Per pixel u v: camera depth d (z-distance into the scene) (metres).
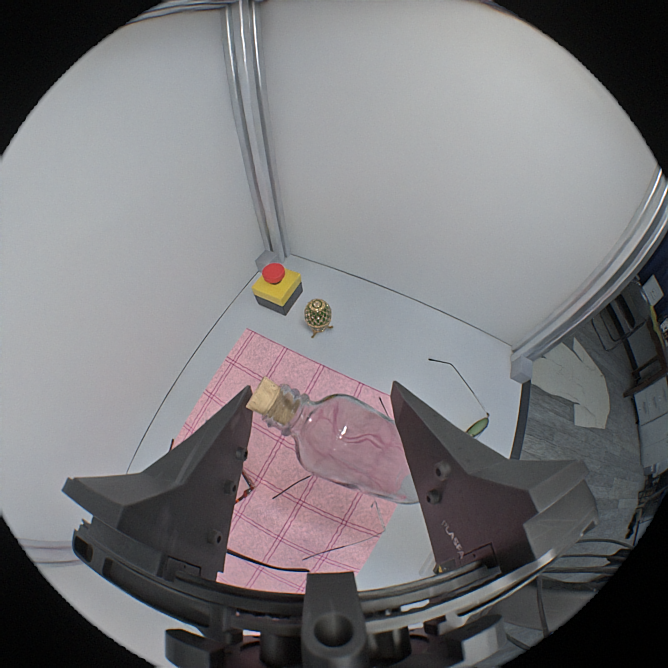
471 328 0.419
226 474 0.068
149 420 0.323
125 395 0.260
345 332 0.416
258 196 0.356
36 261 0.084
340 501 0.279
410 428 0.081
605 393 0.951
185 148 0.193
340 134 0.239
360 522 0.262
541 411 0.993
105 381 0.219
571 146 0.086
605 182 0.078
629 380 0.951
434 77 0.120
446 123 0.167
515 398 0.344
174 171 0.202
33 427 0.094
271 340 0.405
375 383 0.370
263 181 0.319
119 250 0.187
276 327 0.422
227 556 0.224
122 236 0.183
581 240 0.162
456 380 0.368
